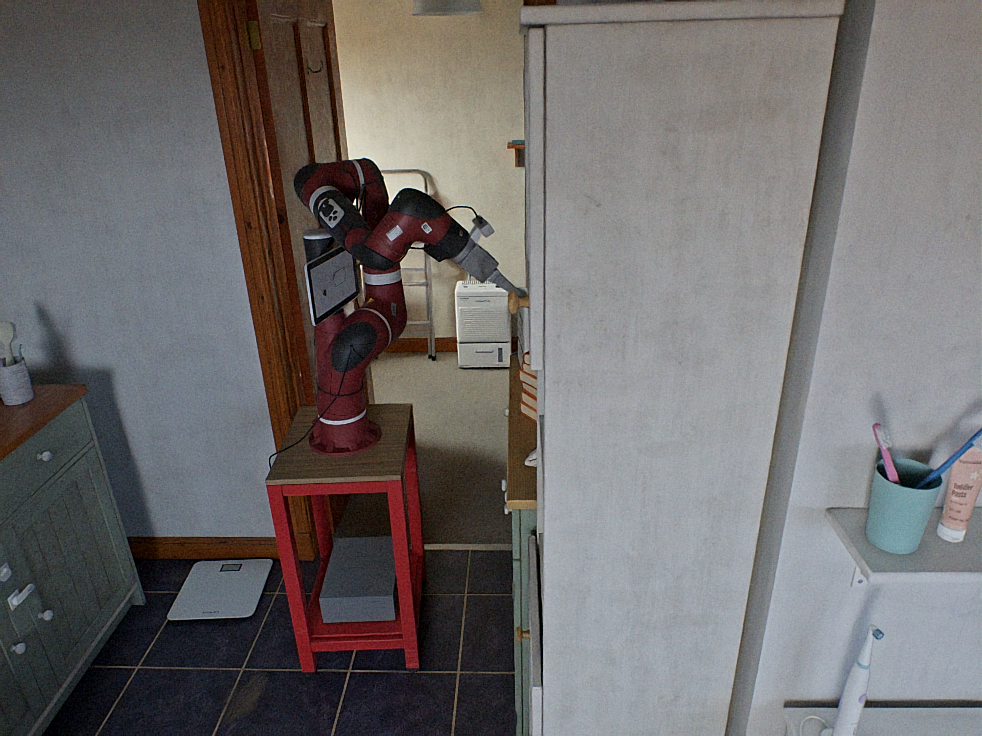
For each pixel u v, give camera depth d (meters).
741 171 0.791
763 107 0.762
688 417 0.923
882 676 1.061
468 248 1.573
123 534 2.320
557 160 0.794
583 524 1.001
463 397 3.862
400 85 3.832
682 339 0.878
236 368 2.338
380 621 2.139
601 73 0.754
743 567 1.022
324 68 2.657
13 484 1.814
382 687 2.093
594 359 0.894
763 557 1.037
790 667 1.060
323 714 2.011
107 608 2.222
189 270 2.202
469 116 3.885
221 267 2.193
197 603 2.412
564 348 0.890
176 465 2.510
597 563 1.029
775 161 0.785
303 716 2.007
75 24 1.917
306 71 2.419
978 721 1.029
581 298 0.861
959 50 0.703
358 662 2.183
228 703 2.056
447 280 4.285
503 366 4.180
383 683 2.107
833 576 0.985
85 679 2.148
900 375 0.854
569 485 0.975
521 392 1.850
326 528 2.377
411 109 3.881
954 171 0.752
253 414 2.409
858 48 0.727
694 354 0.886
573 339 0.884
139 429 2.454
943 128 0.735
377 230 1.521
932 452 0.896
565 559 1.029
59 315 2.284
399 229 1.505
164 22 1.906
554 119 0.776
